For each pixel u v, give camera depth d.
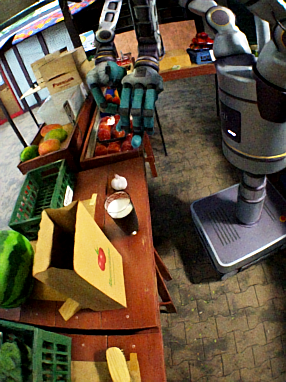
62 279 0.362
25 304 0.554
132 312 0.494
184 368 0.942
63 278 0.361
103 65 0.649
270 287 1.159
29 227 0.780
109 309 0.510
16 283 0.475
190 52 1.880
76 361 0.437
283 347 0.837
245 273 1.290
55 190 0.720
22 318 0.517
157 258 0.983
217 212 1.366
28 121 4.667
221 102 0.762
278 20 0.338
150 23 0.542
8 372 0.299
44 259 0.381
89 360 0.438
